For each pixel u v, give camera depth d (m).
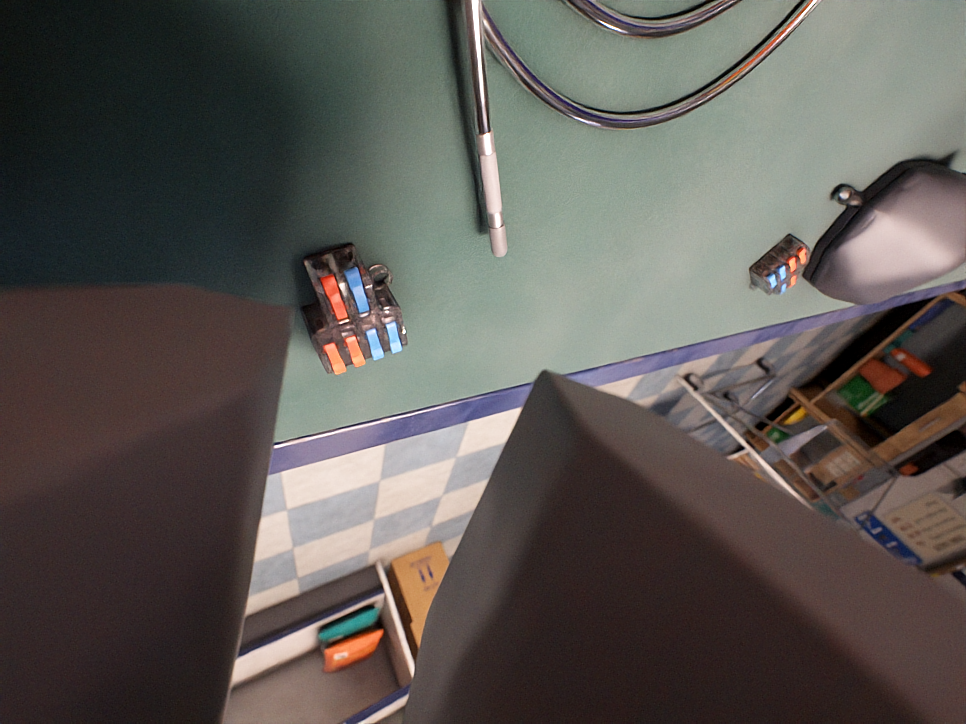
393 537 1.914
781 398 3.928
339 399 0.156
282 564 1.589
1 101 0.067
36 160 0.074
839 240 0.244
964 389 2.876
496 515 0.058
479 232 0.131
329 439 0.170
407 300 0.137
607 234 0.159
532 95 0.104
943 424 2.979
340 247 0.112
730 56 0.127
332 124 0.091
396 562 2.126
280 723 1.895
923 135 0.220
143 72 0.072
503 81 0.101
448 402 0.193
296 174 0.095
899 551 3.786
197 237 0.095
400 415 0.182
